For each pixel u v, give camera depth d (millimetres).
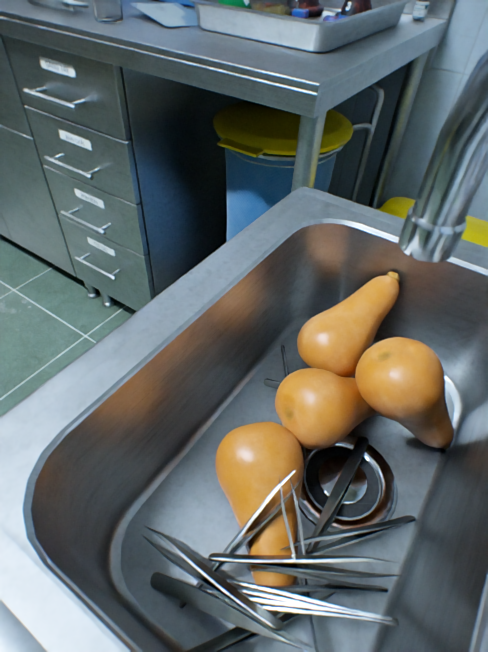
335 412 320
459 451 350
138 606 285
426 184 170
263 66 622
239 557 272
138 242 1089
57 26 781
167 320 308
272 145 870
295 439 322
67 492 255
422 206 174
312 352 391
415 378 305
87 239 1231
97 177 1029
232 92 652
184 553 286
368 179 1285
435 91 1054
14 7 865
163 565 304
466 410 399
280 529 287
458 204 166
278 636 236
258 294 387
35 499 221
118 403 273
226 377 393
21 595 184
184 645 272
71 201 1161
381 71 743
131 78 840
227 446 311
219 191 1272
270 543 283
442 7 940
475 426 348
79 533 266
